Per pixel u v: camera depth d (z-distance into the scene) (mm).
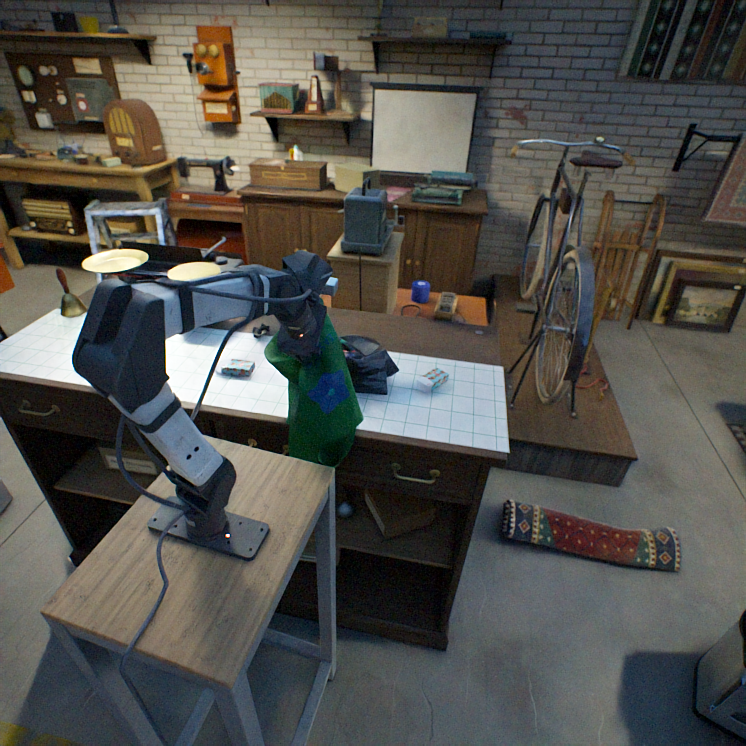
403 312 1855
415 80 2956
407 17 2784
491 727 1331
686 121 2782
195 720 1215
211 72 3039
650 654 1503
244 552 751
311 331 834
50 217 3650
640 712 1370
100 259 1471
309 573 1614
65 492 1569
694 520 1940
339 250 1592
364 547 1350
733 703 1245
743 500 2034
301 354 862
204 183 3627
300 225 3104
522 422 2124
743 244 3086
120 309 540
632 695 1406
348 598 1543
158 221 2814
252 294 648
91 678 794
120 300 536
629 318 3164
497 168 3139
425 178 3135
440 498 1124
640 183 3011
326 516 958
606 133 2901
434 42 2613
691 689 1423
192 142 3470
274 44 3003
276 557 756
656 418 2480
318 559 1056
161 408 586
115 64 3274
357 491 1519
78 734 1299
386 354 1178
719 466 2199
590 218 3194
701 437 2364
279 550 767
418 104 2936
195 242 3530
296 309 724
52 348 1291
